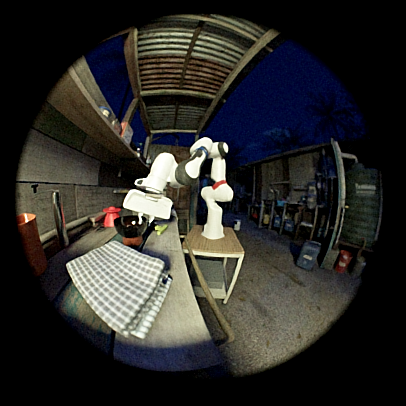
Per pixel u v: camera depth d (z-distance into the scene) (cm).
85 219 28.4
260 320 25.5
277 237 180.3
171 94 83.2
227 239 66.1
